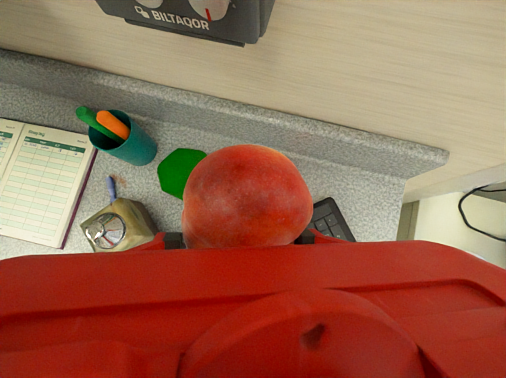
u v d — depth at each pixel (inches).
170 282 3.02
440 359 2.04
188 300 2.72
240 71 11.33
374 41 7.93
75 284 2.89
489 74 7.98
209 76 12.41
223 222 4.83
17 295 2.65
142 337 2.27
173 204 17.01
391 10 6.84
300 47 8.99
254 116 13.84
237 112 13.93
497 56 7.31
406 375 2.11
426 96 9.71
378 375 2.05
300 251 4.08
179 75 13.07
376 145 13.26
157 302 2.65
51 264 3.32
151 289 2.86
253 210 4.76
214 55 10.72
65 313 2.49
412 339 2.23
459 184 17.14
